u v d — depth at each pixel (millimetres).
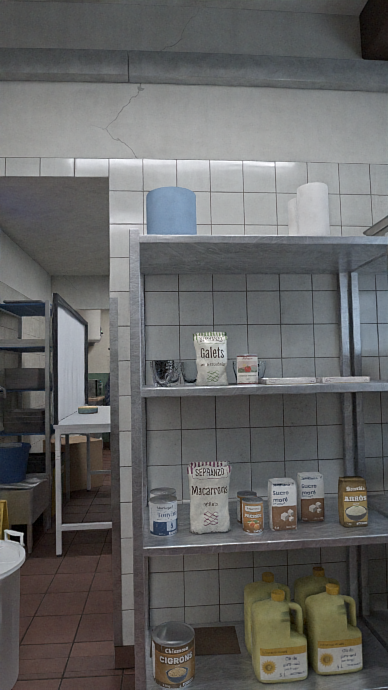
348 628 1564
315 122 2070
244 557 1922
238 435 1952
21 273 4595
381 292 2043
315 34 2098
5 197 3274
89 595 2496
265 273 1978
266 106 2055
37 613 2306
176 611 1886
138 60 1959
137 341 1461
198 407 1947
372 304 2036
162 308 1961
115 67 1949
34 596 2490
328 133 2072
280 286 2007
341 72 2030
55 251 4743
